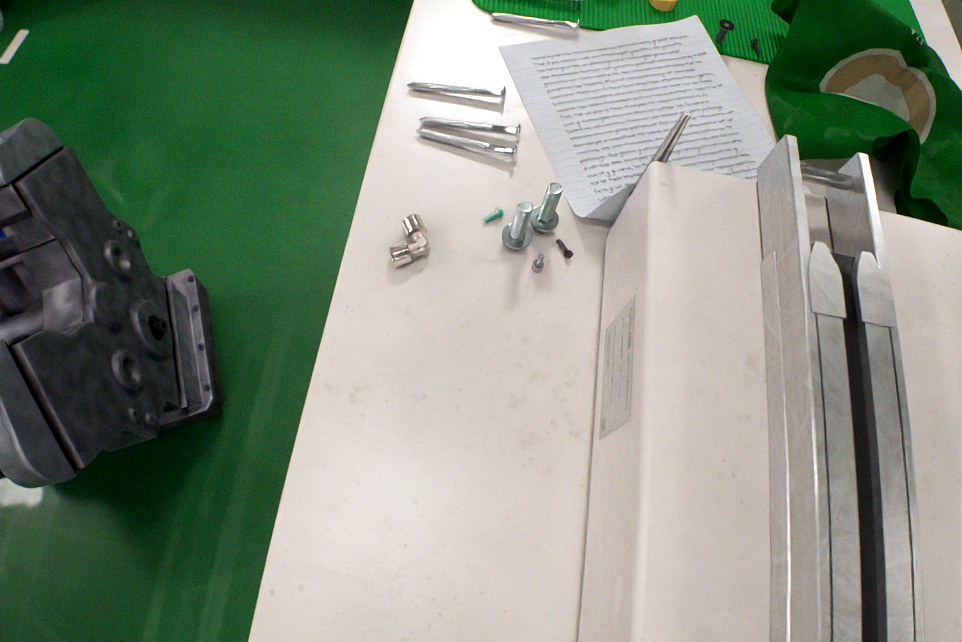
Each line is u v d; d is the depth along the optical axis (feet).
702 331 1.056
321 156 5.452
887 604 0.782
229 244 5.026
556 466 1.295
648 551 0.904
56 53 5.674
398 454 1.272
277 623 1.125
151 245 4.953
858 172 1.091
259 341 4.730
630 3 1.873
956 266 1.179
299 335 4.781
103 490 4.180
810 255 0.992
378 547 1.198
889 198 1.690
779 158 1.106
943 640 0.884
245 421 4.482
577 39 1.793
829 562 0.799
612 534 1.042
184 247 4.976
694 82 1.775
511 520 1.243
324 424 1.281
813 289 0.964
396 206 1.505
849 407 0.892
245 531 4.187
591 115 1.680
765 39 1.881
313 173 5.374
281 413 4.532
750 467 0.970
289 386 4.617
